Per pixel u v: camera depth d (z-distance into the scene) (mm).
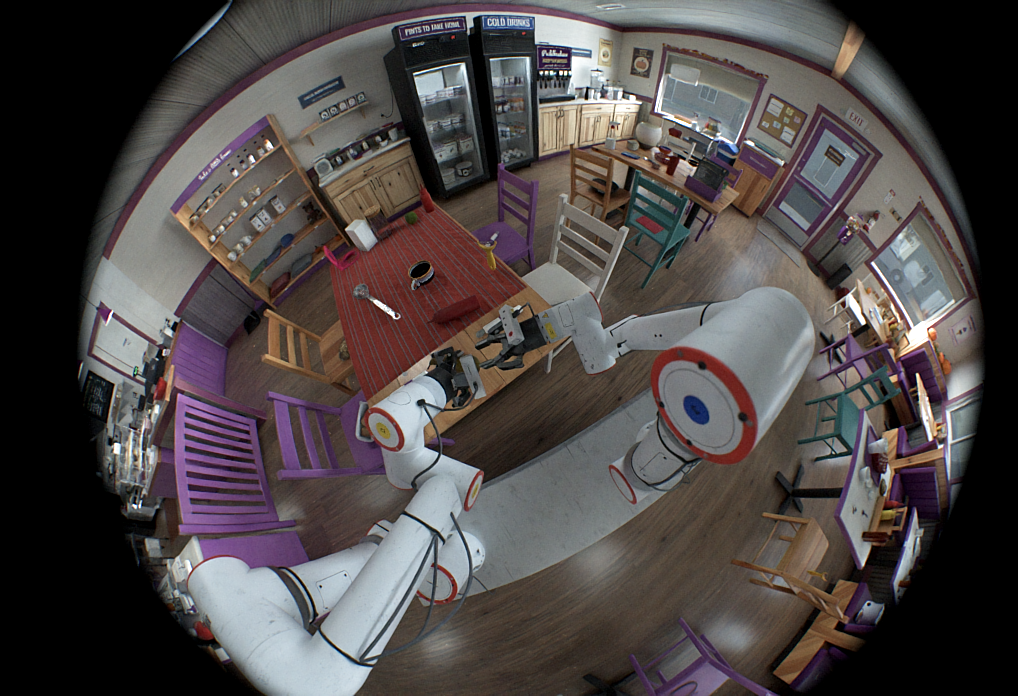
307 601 105
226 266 1162
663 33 1389
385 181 1955
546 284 1274
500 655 631
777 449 1121
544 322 530
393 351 802
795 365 120
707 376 140
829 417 1039
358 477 1203
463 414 708
